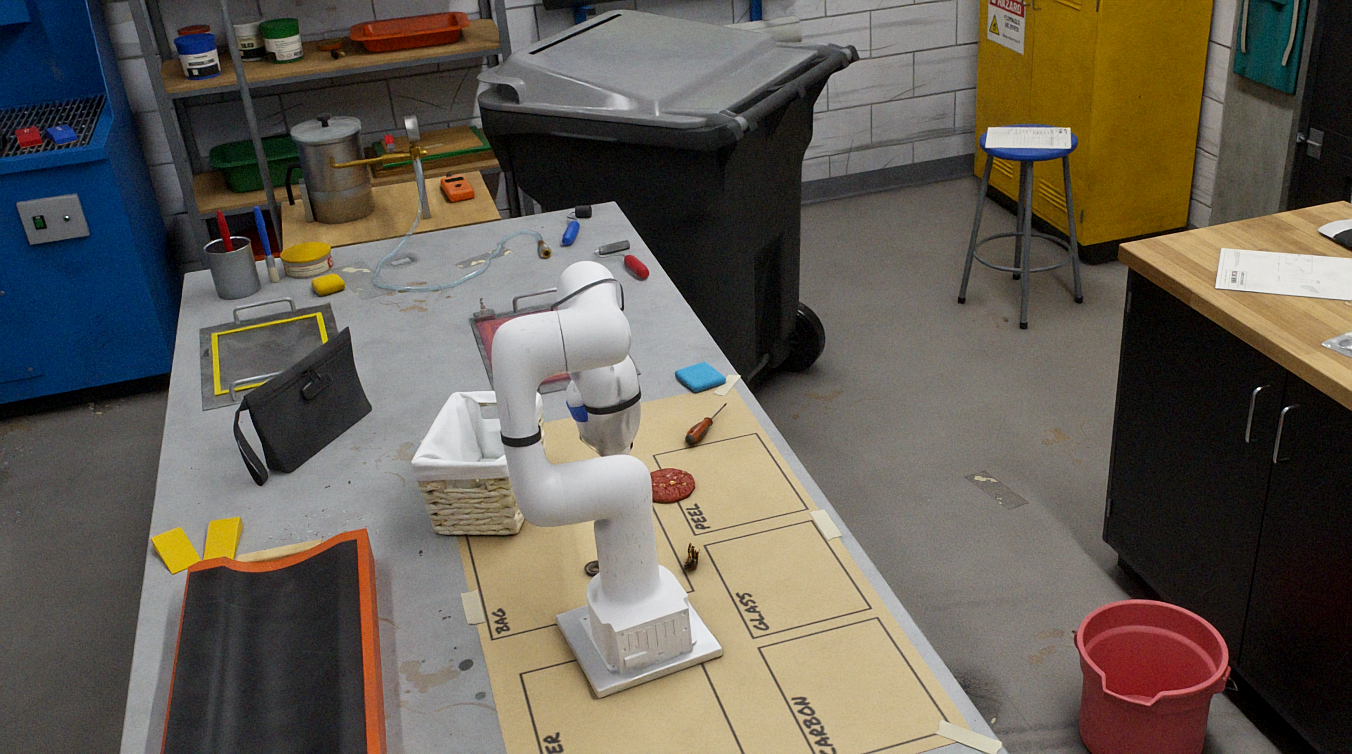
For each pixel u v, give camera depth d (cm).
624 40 384.2
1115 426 313.3
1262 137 453.9
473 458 221.2
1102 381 420.1
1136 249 288.9
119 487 401.9
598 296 164.1
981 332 456.0
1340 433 237.6
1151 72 467.7
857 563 194.8
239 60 330.5
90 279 429.1
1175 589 302.1
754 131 365.0
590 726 167.9
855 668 174.3
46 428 438.6
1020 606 323.8
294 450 229.0
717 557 198.2
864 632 180.7
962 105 578.1
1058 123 492.7
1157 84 470.7
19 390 438.6
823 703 168.8
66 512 391.2
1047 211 514.0
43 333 432.5
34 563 368.6
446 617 189.8
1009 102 525.8
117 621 342.4
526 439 162.1
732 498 212.1
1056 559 339.6
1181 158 488.5
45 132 419.9
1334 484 242.0
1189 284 271.5
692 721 167.5
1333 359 239.7
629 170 357.6
